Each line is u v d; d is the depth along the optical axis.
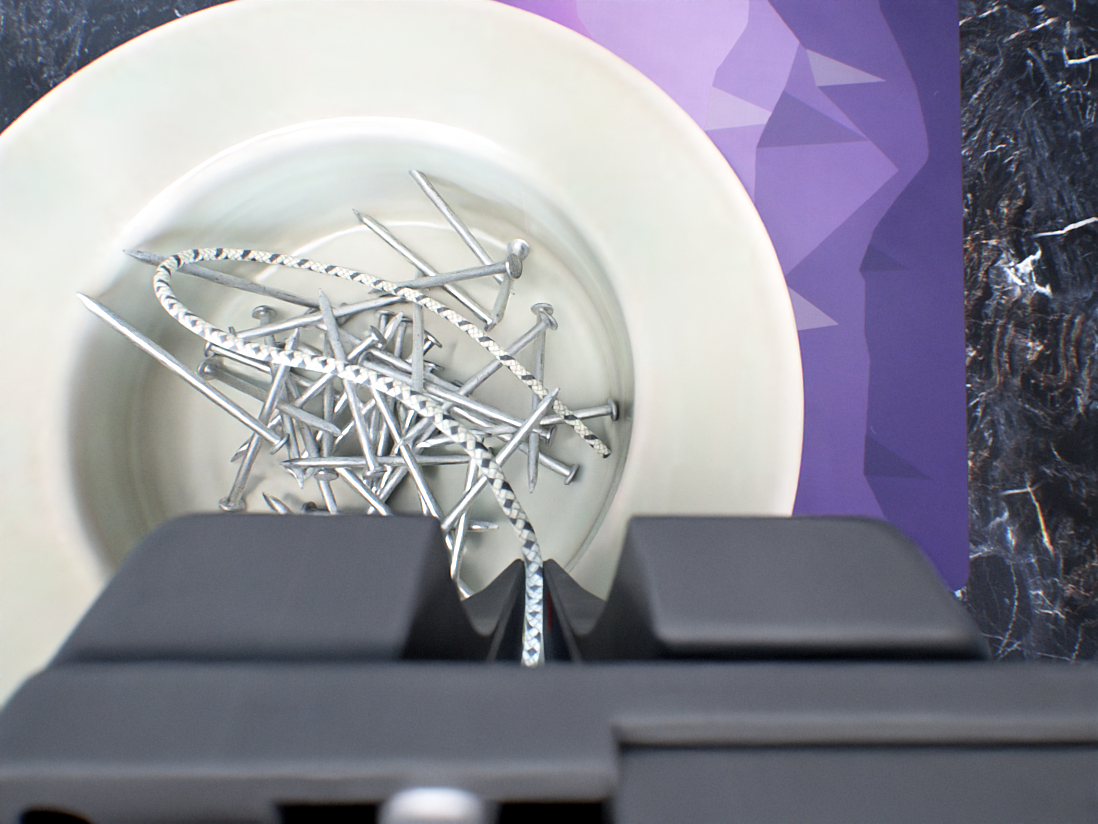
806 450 0.254
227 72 0.186
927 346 0.263
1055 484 0.254
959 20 0.303
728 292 0.167
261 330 0.211
